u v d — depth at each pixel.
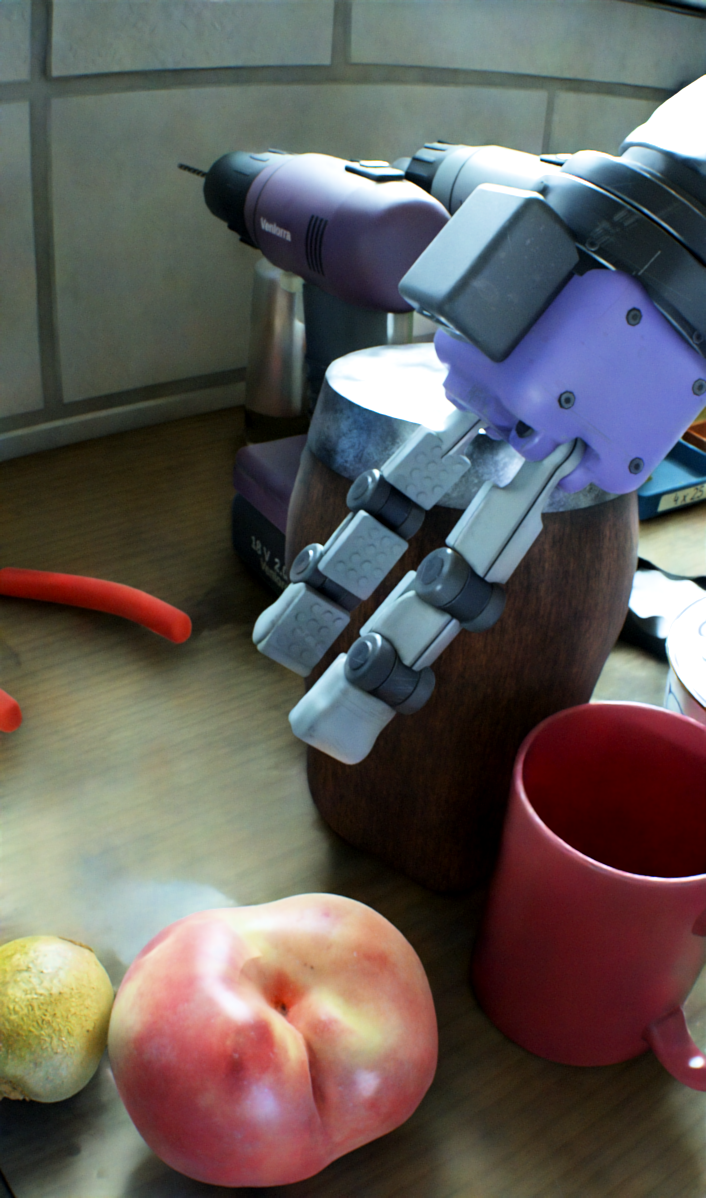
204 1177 0.247
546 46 0.762
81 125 0.585
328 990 0.262
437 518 0.314
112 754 0.439
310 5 0.629
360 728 0.243
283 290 0.620
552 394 0.217
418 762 0.359
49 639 0.504
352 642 0.342
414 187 0.422
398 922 0.374
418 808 0.372
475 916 0.378
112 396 0.707
